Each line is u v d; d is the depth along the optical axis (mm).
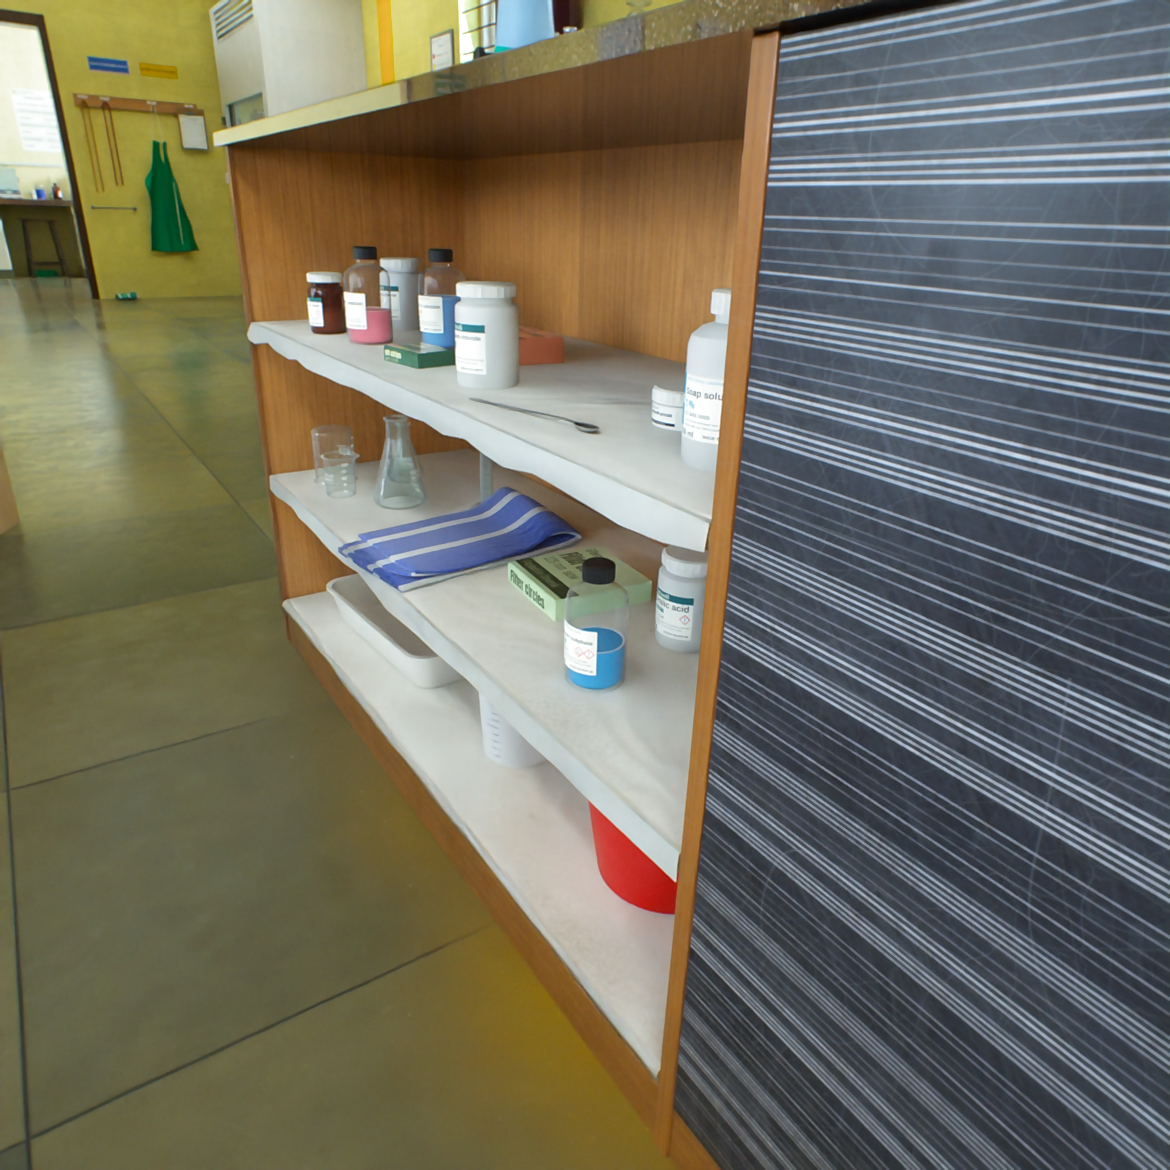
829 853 506
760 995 593
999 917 413
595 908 926
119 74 7073
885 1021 494
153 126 7325
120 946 970
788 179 430
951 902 436
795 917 544
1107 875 363
